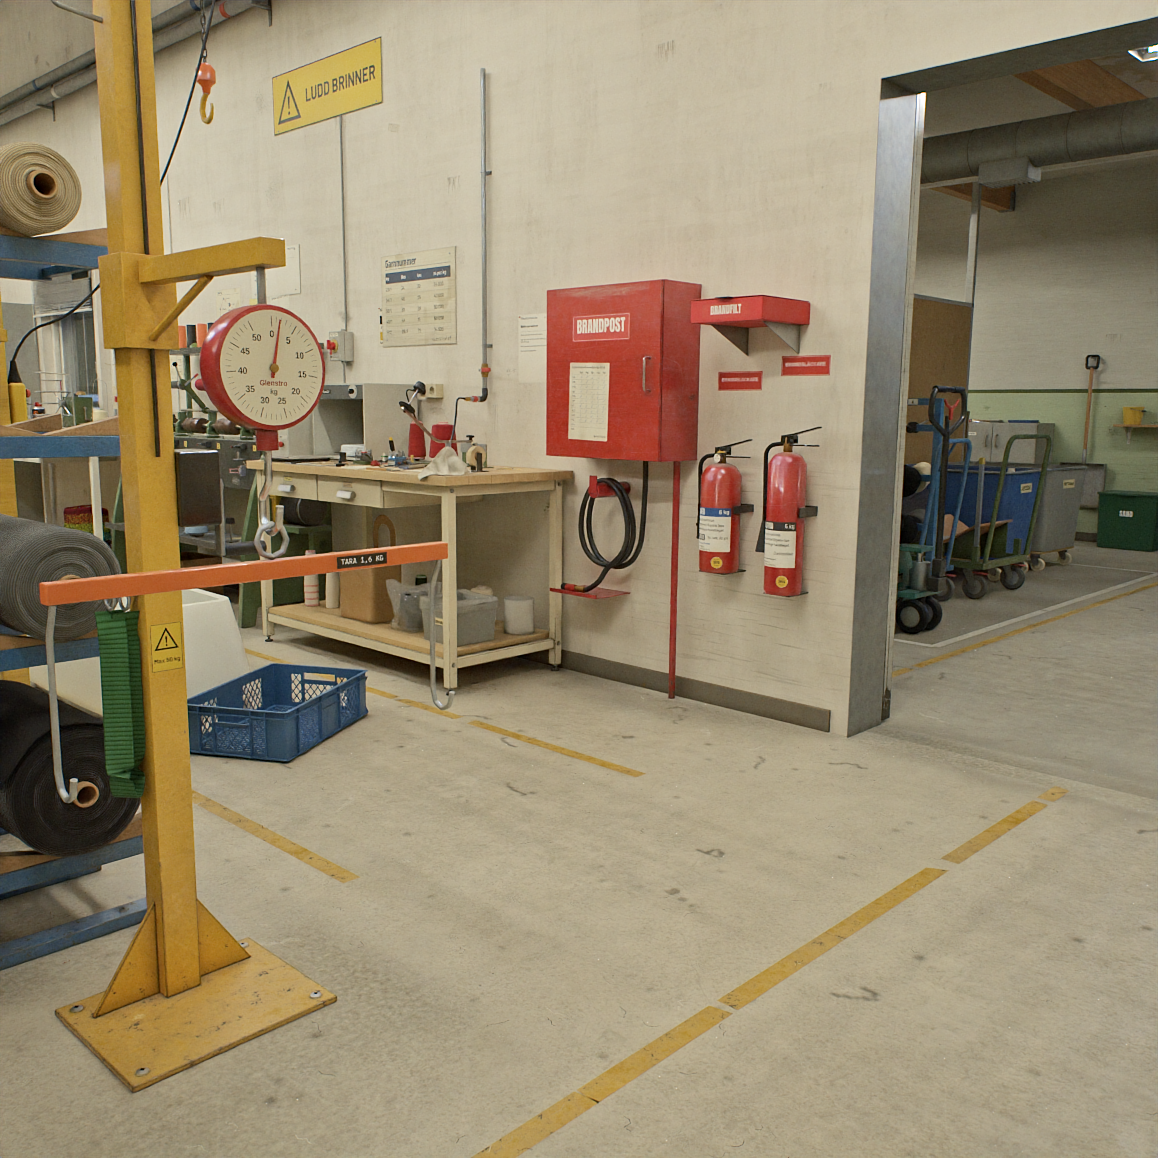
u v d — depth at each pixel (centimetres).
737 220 393.4
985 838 294.1
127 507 197.3
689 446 413.4
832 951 231.9
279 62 583.8
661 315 393.0
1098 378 955.0
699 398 413.9
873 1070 190.4
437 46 495.1
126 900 252.5
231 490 670.9
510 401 487.3
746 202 389.9
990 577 742.6
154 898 207.9
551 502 464.5
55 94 761.1
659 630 440.7
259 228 615.8
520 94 462.1
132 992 206.8
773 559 379.6
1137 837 296.3
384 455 512.1
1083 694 445.9
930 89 358.9
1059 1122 177.2
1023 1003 212.5
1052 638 555.7
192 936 211.2
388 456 476.8
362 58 533.1
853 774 344.7
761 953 230.7
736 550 398.5
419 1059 192.1
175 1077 186.5
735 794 325.6
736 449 404.6
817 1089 184.9
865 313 362.4
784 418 388.7
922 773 346.4
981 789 332.4
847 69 357.5
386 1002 210.3
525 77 458.9
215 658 401.6
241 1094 182.1
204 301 668.2
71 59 759.2
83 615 220.0
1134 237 923.1
